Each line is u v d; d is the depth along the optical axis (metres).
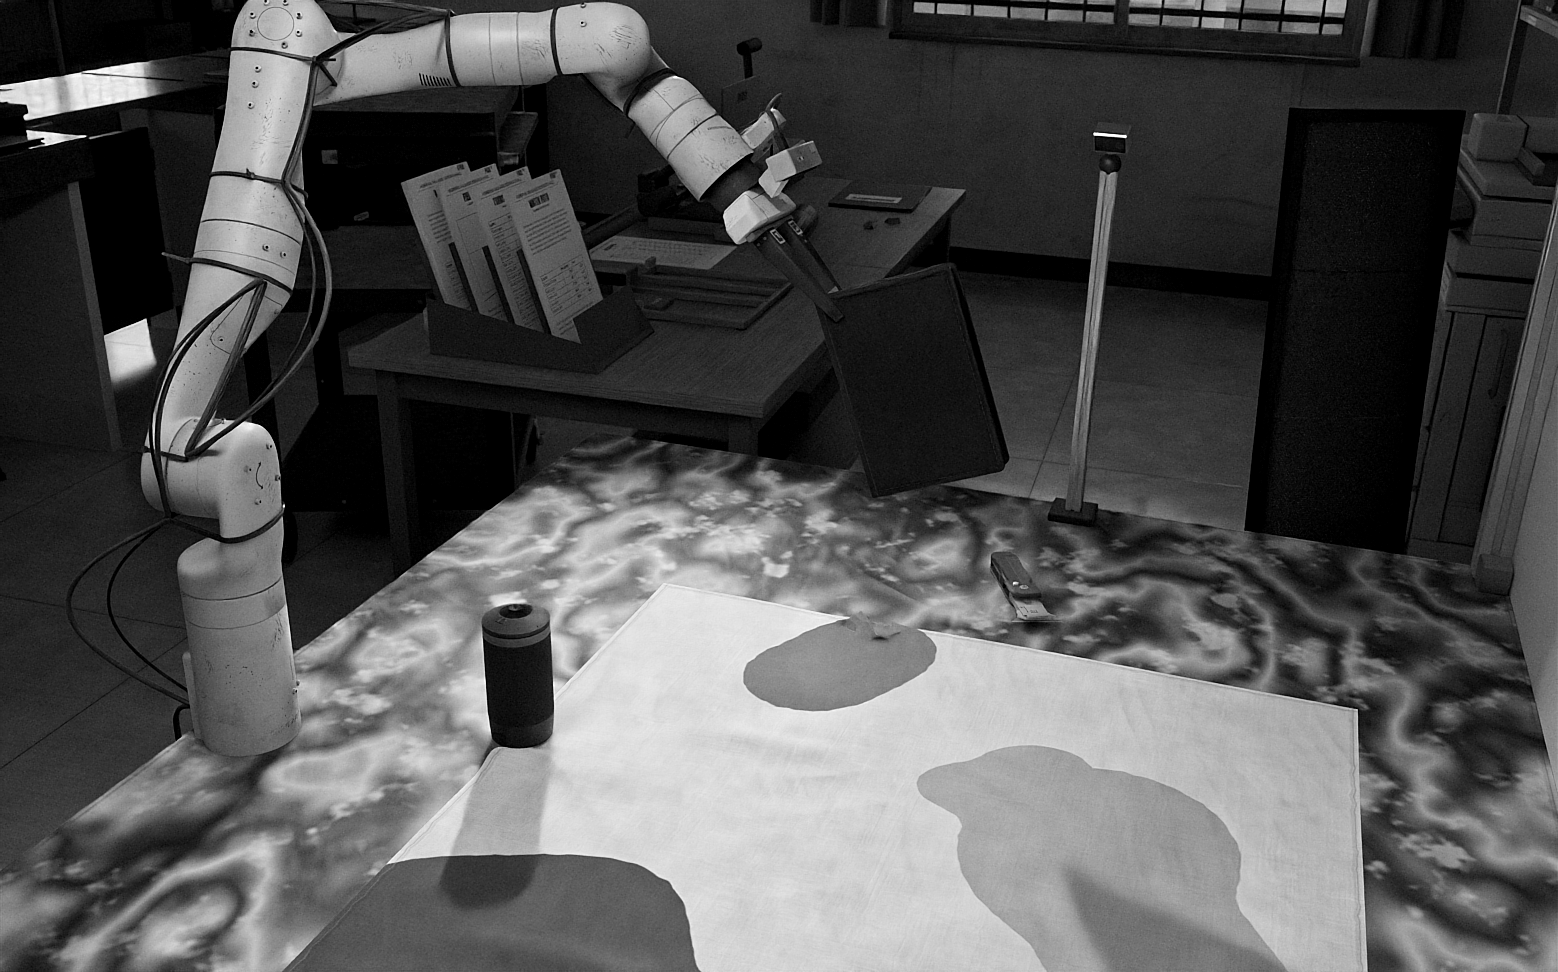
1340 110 1.909
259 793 1.358
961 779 1.411
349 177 4.934
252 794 1.357
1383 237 1.966
